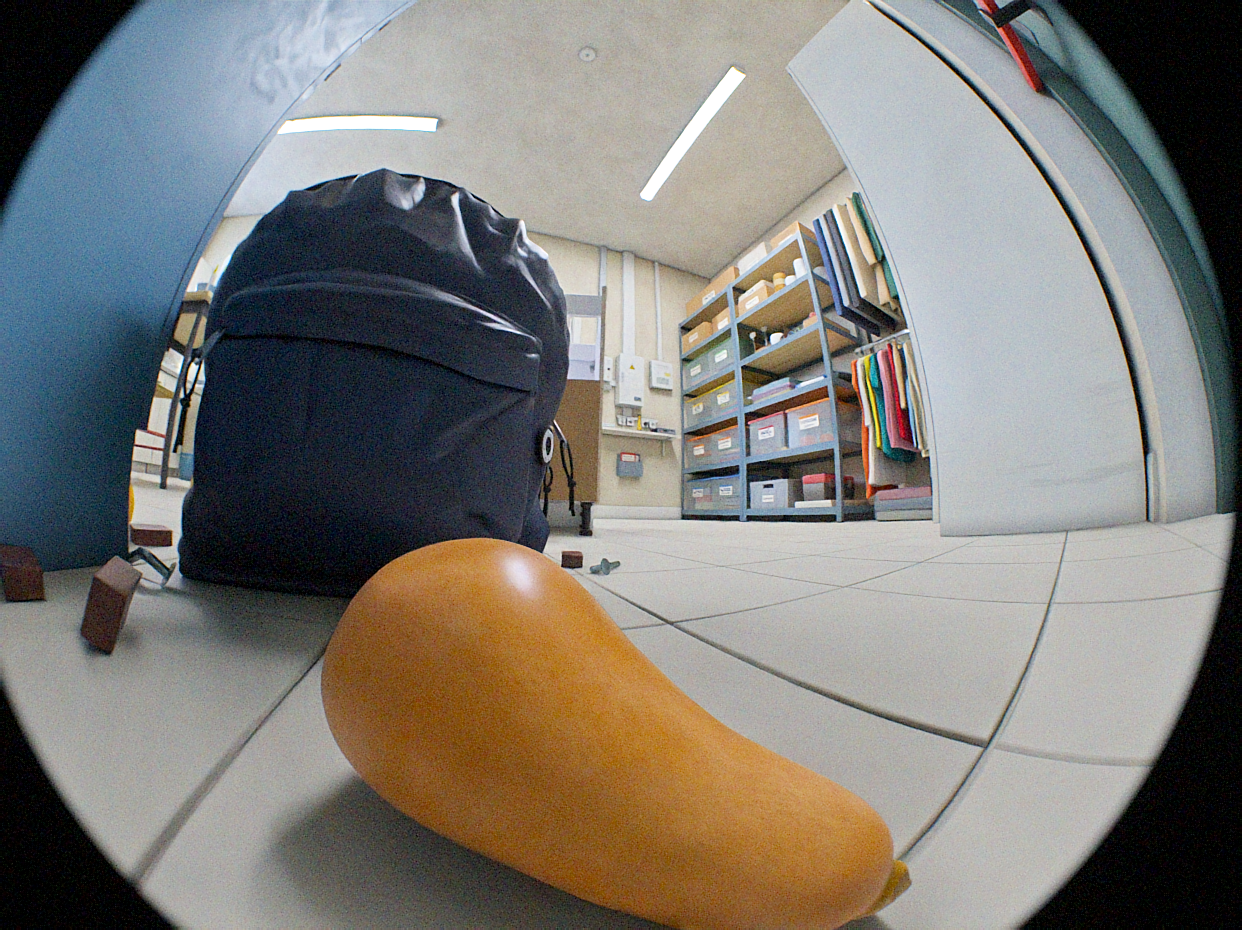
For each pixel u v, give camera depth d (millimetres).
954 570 280
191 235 152
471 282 237
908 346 1519
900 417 1592
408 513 189
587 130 2256
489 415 226
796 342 2431
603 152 2483
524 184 2844
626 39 1440
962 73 325
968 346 572
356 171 2366
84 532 76
